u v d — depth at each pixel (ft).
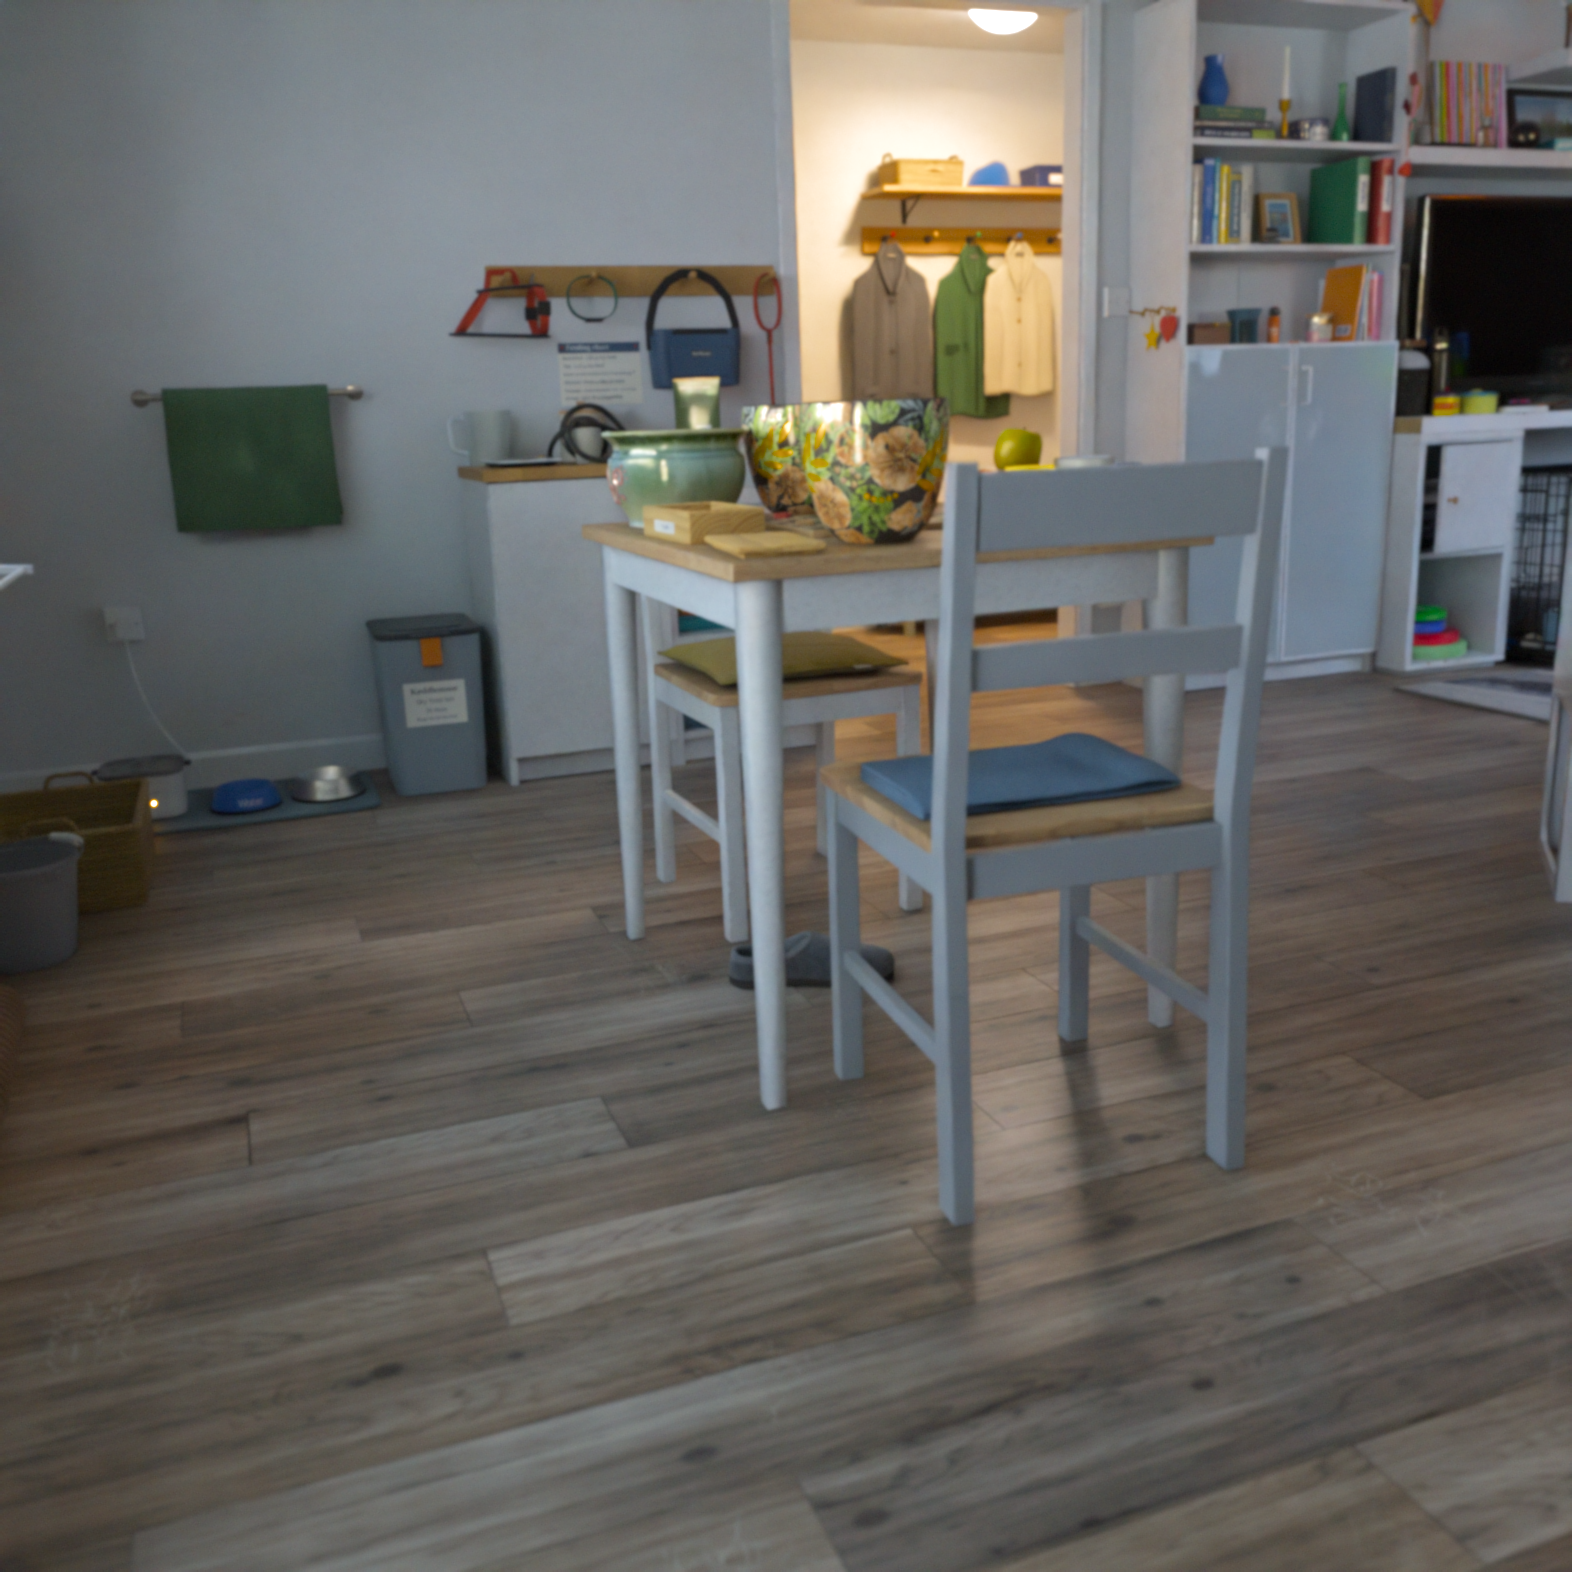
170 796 11.616
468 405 12.787
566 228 12.749
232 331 11.991
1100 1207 5.589
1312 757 12.296
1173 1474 4.194
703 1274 5.251
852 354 19.167
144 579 12.171
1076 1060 6.837
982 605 6.295
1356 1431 4.339
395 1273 5.328
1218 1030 5.754
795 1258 5.328
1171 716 6.755
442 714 12.023
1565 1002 7.273
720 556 6.041
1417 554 15.195
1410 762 12.014
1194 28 13.441
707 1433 4.434
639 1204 5.732
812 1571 3.892
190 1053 7.276
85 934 9.067
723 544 6.096
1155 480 4.972
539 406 13.006
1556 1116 6.150
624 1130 6.329
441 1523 4.111
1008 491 4.826
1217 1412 4.442
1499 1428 4.329
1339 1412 4.422
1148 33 14.003
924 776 5.893
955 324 19.631
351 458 12.540
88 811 10.613
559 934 8.758
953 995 5.314
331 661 12.857
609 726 12.469
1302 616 15.314
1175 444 14.401
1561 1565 3.820
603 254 12.910
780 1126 6.313
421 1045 7.269
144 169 11.511
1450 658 15.778
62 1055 7.310
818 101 18.506
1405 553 15.263
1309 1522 3.997
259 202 11.851
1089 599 6.480
